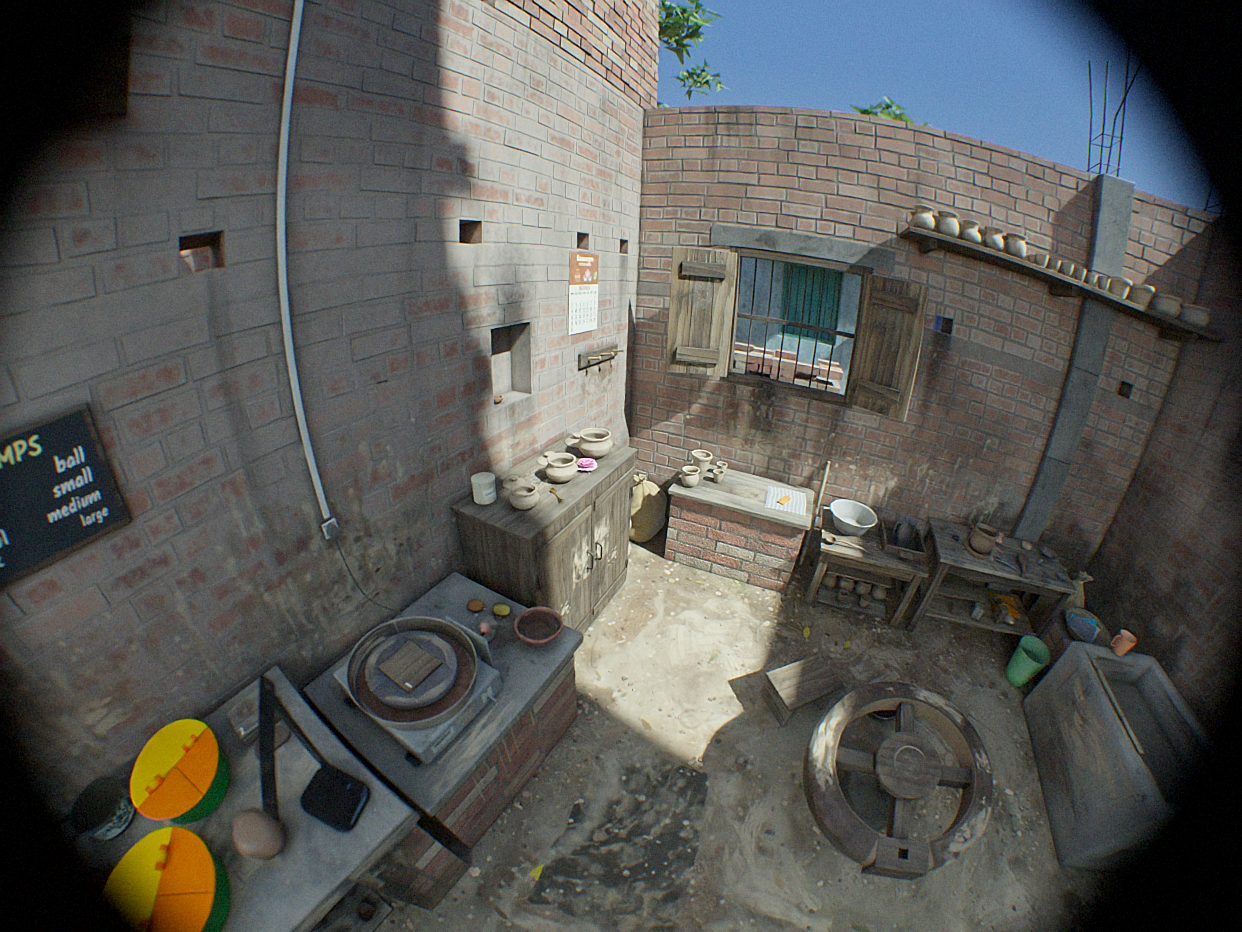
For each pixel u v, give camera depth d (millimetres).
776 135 1894
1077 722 896
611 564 2313
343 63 658
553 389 2163
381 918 722
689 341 2576
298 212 781
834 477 2579
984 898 621
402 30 736
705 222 2348
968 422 1984
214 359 703
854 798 1067
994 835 826
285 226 765
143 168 373
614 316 2558
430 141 1058
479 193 1340
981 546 1784
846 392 2346
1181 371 947
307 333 941
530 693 1210
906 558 2077
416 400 1388
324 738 786
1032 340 1577
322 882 444
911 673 1799
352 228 956
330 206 860
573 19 1304
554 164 1648
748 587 2590
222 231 622
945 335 1891
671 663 2045
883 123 1545
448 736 977
